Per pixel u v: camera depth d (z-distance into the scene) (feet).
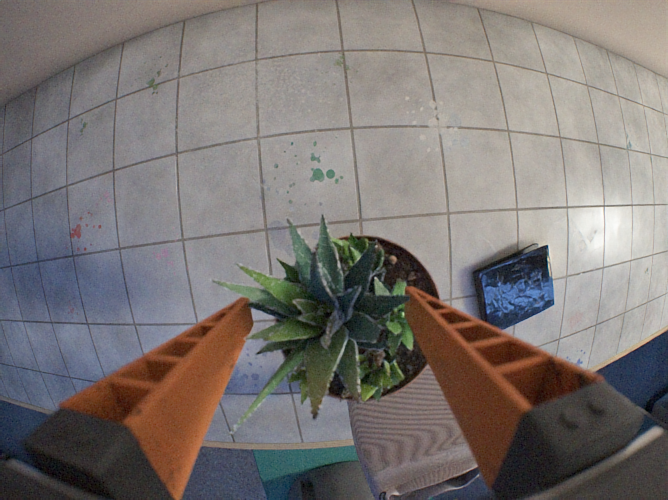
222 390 0.268
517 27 0.954
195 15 0.868
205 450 4.366
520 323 1.132
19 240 0.929
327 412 1.127
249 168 0.985
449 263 1.073
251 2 0.879
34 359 1.015
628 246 1.140
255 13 0.896
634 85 1.018
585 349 1.198
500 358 0.217
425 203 1.038
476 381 0.185
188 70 0.913
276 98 0.957
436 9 0.931
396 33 0.943
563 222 1.087
